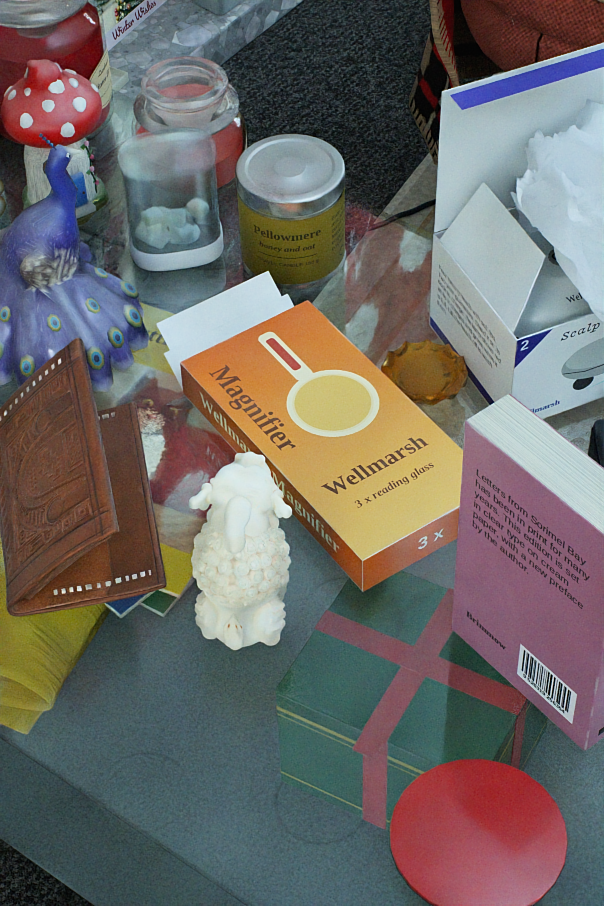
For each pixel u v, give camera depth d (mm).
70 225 1136
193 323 1162
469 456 899
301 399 1104
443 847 909
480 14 1448
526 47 1419
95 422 1042
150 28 2050
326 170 1181
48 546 1014
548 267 1107
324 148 1196
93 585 1041
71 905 1342
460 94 1050
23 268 1125
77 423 1049
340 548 1035
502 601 948
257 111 2019
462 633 1008
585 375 1116
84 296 1149
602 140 1054
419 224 1865
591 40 1376
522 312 1095
